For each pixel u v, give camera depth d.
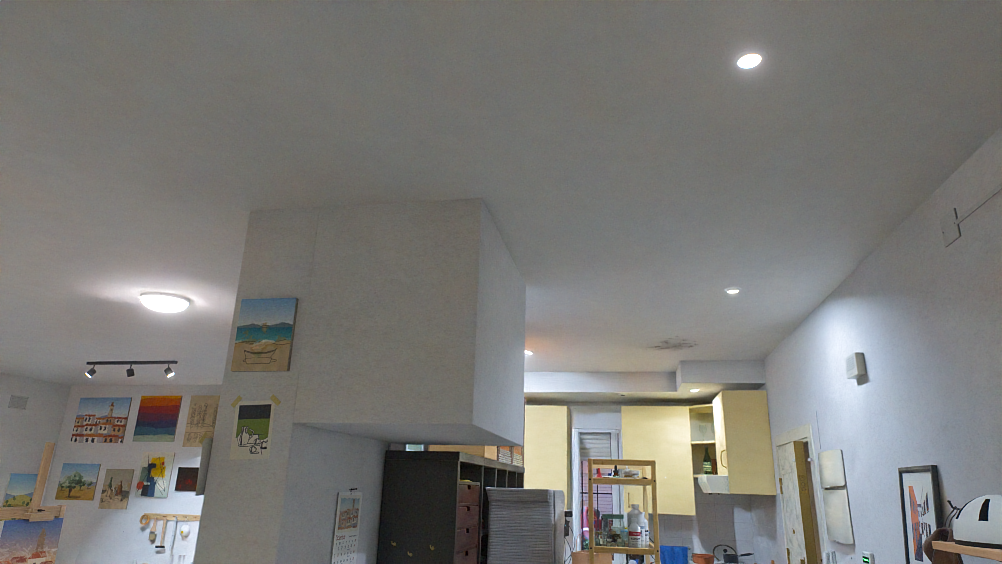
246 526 2.152
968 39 1.493
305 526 2.296
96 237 2.865
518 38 1.524
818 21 1.446
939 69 1.598
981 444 1.983
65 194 2.441
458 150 2.035
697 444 5.769
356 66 1.643
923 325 2.332
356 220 2.433
